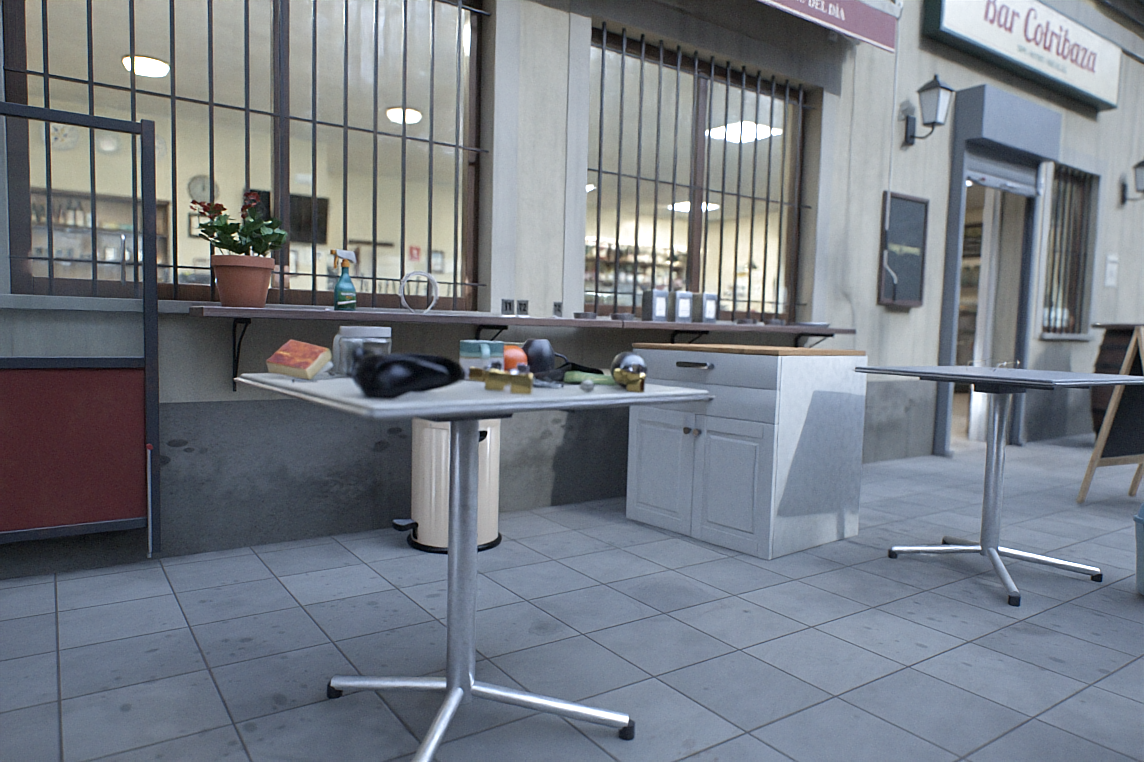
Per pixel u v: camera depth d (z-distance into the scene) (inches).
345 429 117.90
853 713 66.80
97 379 96.29
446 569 103.18
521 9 129.81
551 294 137.73
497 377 51.46
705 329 143.35
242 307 96.80
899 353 201.51
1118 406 151.13
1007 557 115.80
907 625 87.49
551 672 73.21
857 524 126.35
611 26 143.58
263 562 104.11
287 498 113.69
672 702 67.93
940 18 191.52
